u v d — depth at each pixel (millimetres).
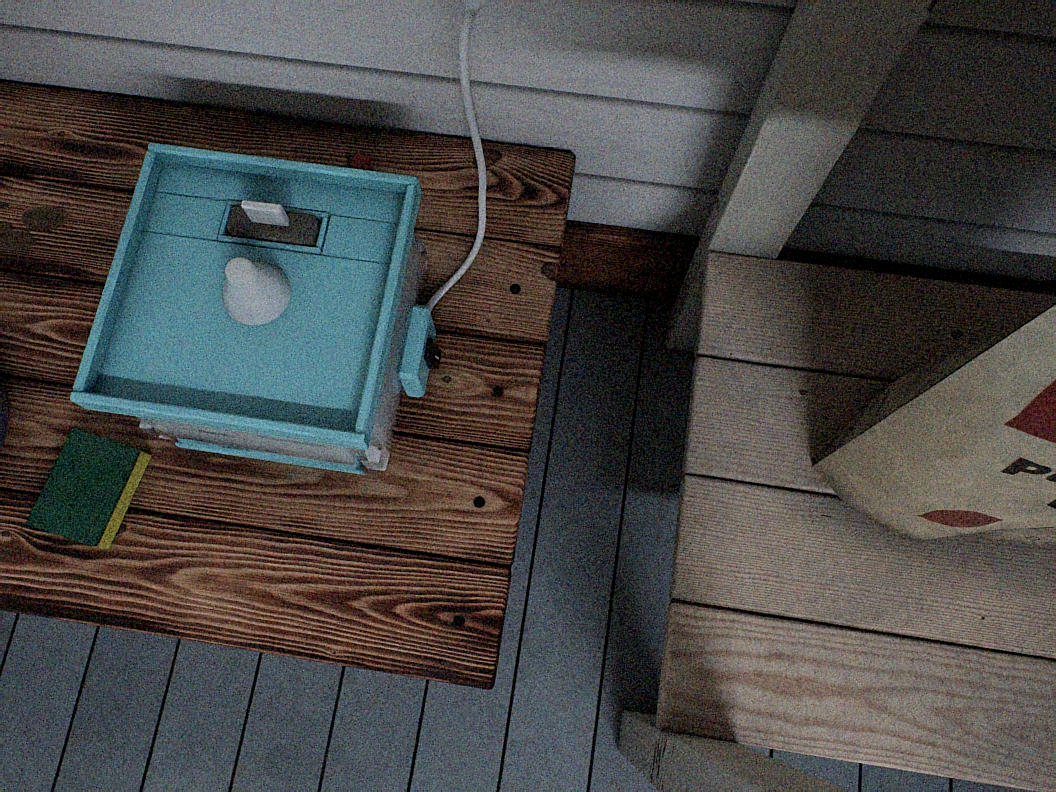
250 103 756
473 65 660
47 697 882
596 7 582
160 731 871
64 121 757
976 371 440
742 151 628
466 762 858
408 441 672
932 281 723
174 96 763
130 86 759
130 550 652
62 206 734
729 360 714
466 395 681
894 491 578
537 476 937
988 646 643
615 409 957
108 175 742
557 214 724
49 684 886
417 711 872
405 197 588
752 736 627
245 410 564
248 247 597
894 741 625
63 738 871
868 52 486
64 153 748
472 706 873
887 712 630
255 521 656
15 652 895
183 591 643
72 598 643
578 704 872
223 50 689
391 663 626
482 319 699
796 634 647
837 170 718
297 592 641
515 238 719
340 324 580
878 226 791
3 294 712
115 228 727
